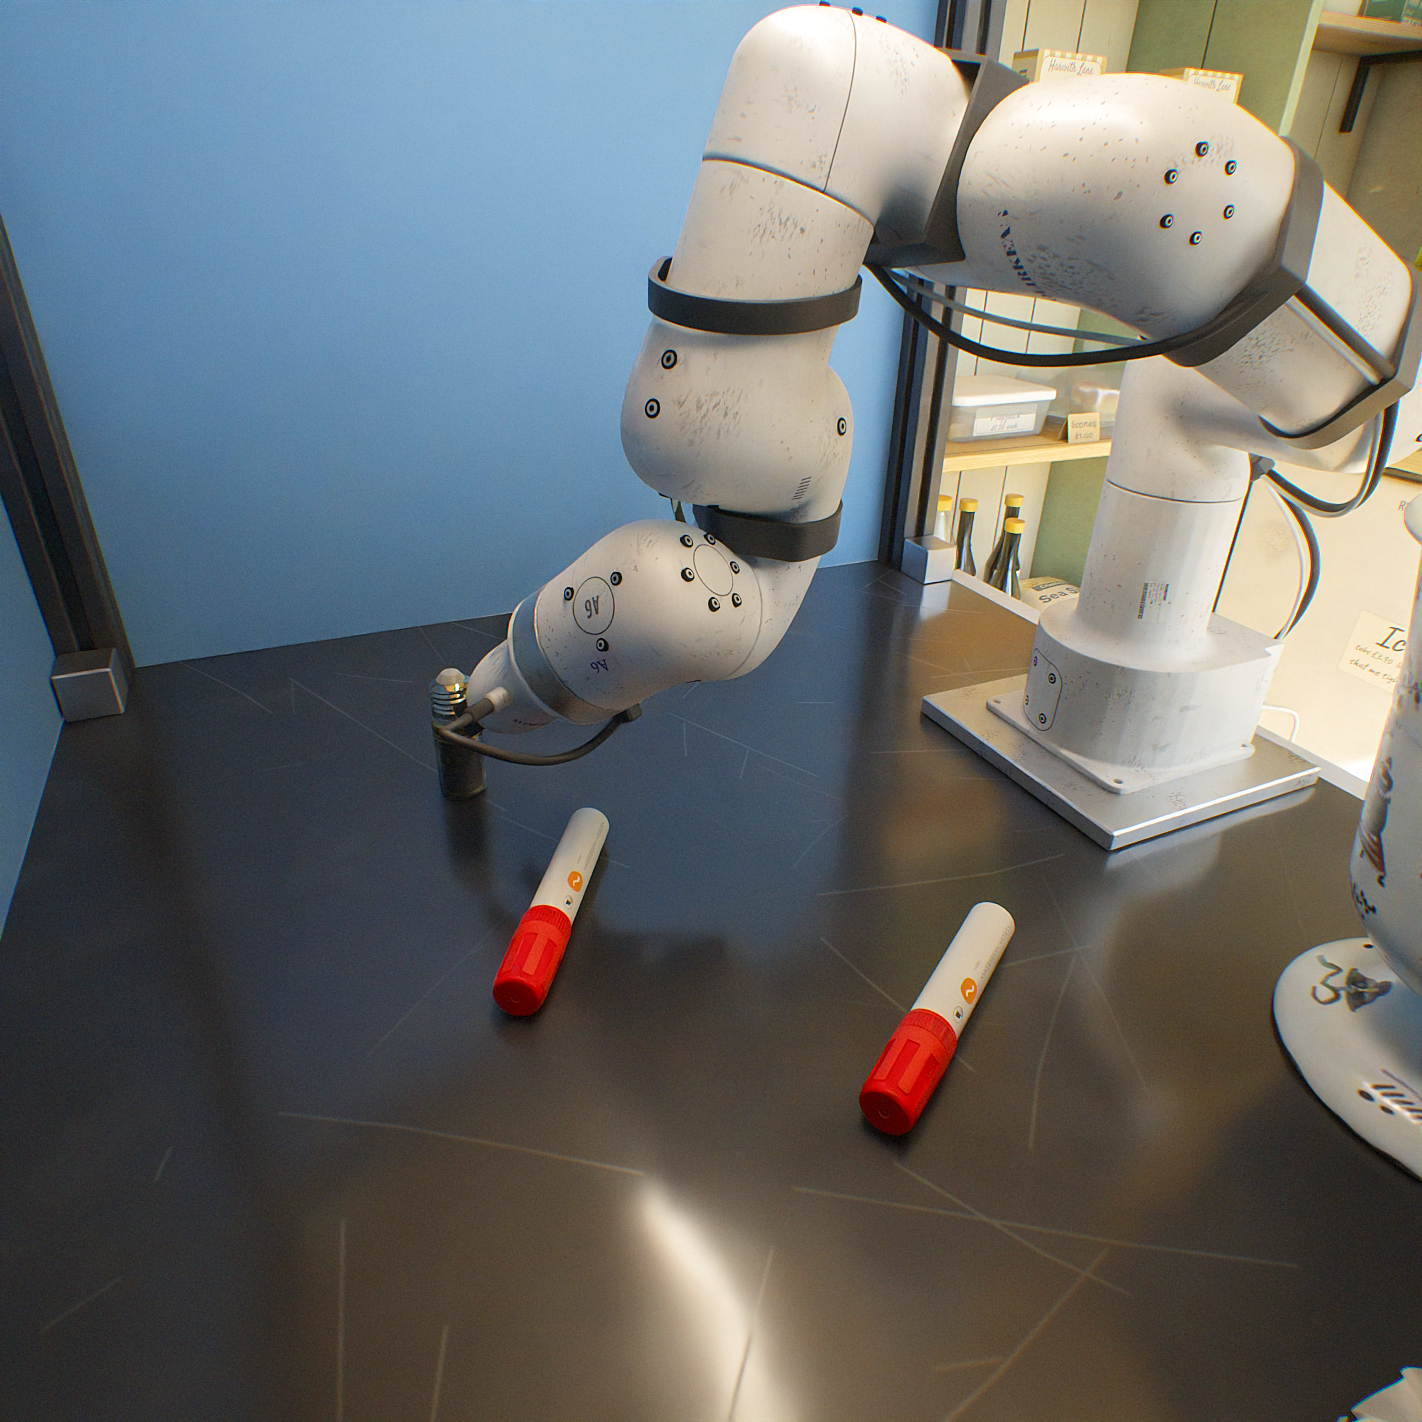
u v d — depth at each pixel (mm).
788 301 377
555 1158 367
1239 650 596
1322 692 1494
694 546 433
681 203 751
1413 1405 282
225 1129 374
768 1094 396
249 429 691
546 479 803
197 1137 371
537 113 681
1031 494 1839
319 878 512
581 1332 311
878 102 362
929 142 384
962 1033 428
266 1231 338
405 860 528
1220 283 347
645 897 505
